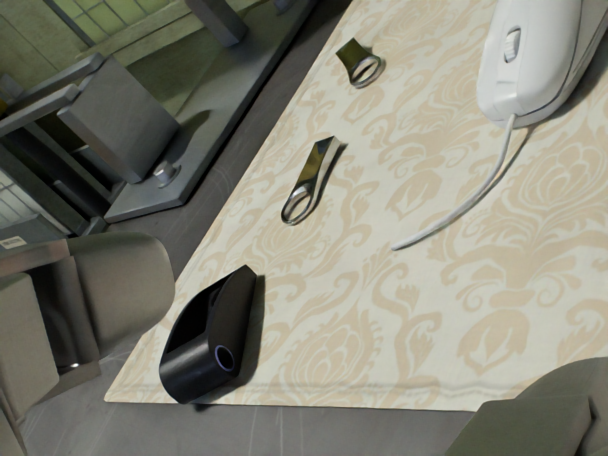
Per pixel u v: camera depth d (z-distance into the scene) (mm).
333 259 358
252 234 417
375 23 484
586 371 136
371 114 418
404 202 351
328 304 340
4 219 2528
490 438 116
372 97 429
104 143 529
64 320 179
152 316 196
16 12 2207
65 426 420
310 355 327
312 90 481
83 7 2006
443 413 267
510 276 284
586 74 327
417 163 363
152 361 403
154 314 197
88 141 534
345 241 361
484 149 339
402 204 351
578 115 314
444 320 292
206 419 347
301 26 556
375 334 311
